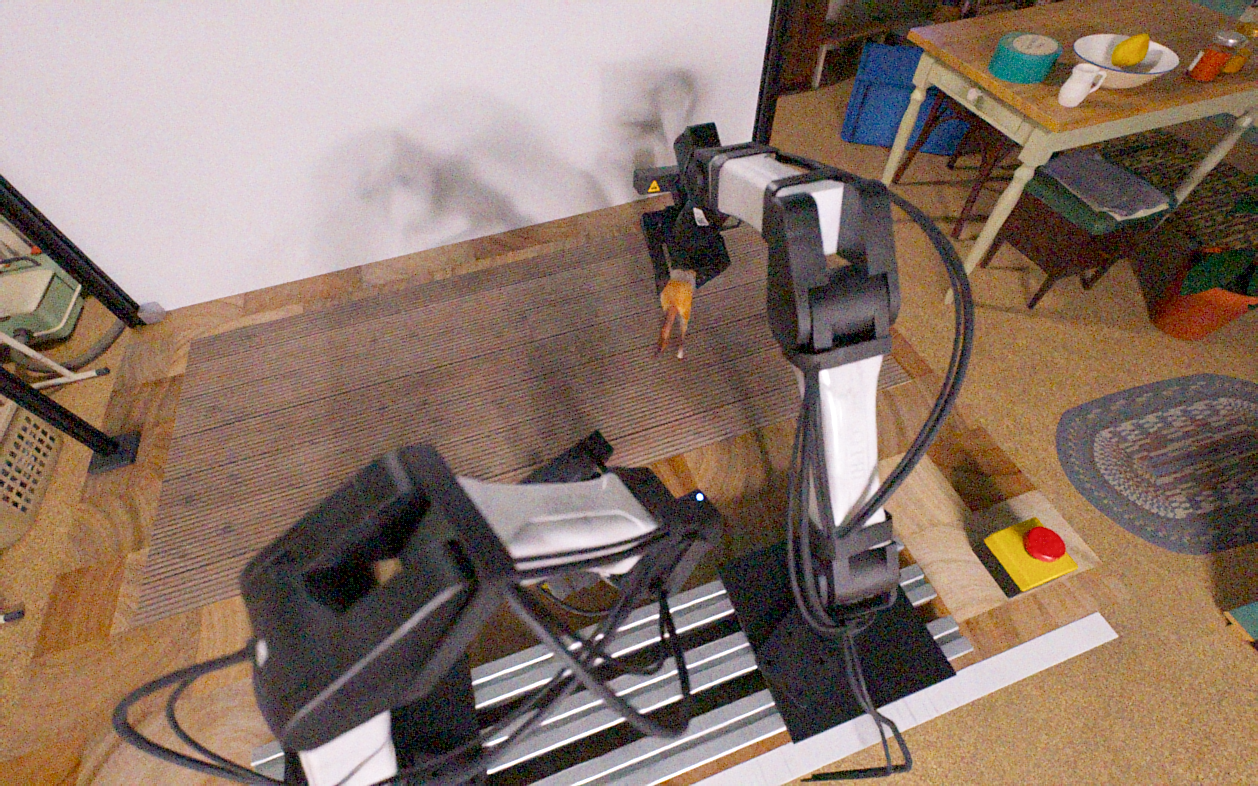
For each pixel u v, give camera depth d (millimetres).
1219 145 1868
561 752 591
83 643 678
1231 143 1848
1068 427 1764
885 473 775
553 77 941
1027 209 1954
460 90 910
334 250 1053
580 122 1017
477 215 1094
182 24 737
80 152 808
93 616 698
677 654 397
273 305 1034
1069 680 1342
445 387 897
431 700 584
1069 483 1653
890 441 806
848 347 437
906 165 2492
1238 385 1836
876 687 575
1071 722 1290
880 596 553
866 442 473
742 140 1160
